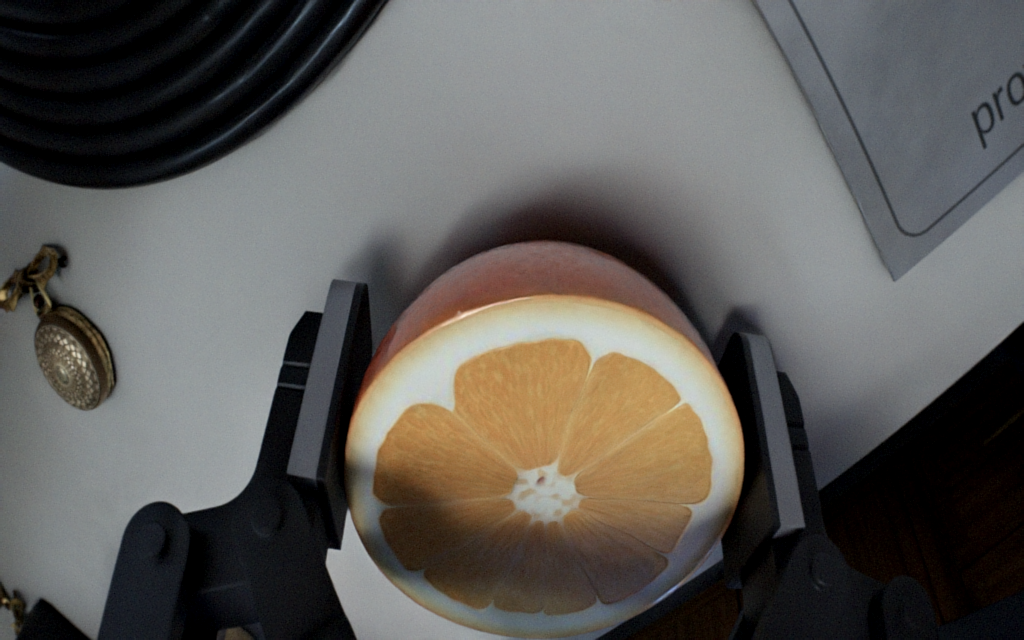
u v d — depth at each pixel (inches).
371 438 4.26
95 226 5.82
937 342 5.26
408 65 4.76
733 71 4.46
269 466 4.10
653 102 4.67
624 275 3.99
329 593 3.50
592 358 3.91
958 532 42.38
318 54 4.53
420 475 4.43
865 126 4.31
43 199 5.74
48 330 6.20
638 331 3.80
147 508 3.62
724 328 5.51
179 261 5.89
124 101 4.86
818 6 3.98
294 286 5.86
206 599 3.66
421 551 4.87
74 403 6.66
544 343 3.85
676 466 4.39
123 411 7.05
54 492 8.18
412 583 5.09
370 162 5.18
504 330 3.80
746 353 4.80
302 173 5.30
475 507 4.60
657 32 4.42
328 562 7.79
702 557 4.93
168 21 4.52
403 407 4.11
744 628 4.37
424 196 5.28
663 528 4.74
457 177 5.16
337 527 4.41
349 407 4.60
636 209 5.10
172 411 6.91
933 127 4.21
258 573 3.51
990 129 4.11
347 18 4.38
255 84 4.70
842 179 4.71
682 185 4.95
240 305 6.05
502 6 4.47
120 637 3.17
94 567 8.97
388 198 5.32
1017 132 4.07
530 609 5.27
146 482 7.63
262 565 3.54
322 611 3.44
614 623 5.39
